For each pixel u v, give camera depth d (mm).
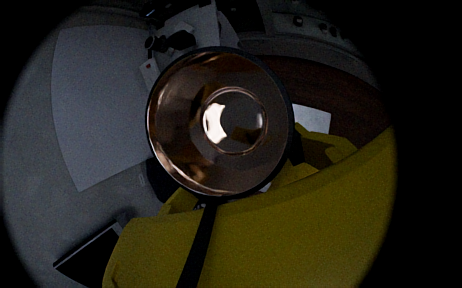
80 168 369
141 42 367
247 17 407
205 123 138
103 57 276
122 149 526
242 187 64
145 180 726
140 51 394
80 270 263
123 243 65
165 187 685
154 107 69
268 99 60
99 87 335
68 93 231
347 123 546
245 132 122
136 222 76
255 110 107
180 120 101
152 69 398
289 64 718
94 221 451
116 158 511
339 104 542
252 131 118
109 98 394
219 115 127
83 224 393
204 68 59
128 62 382
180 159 93
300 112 336
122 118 480
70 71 191
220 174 93
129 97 469
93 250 359
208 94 110
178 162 90
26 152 125
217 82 87
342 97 477
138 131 571
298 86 788
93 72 280
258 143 117
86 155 383
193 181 82
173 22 303
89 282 284
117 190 566
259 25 415
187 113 107
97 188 463
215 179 87
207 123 137
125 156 549
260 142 111
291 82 815
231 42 341
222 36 286
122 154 533
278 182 197
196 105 112
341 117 582
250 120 114
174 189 701
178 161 91
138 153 607
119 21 213
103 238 417
